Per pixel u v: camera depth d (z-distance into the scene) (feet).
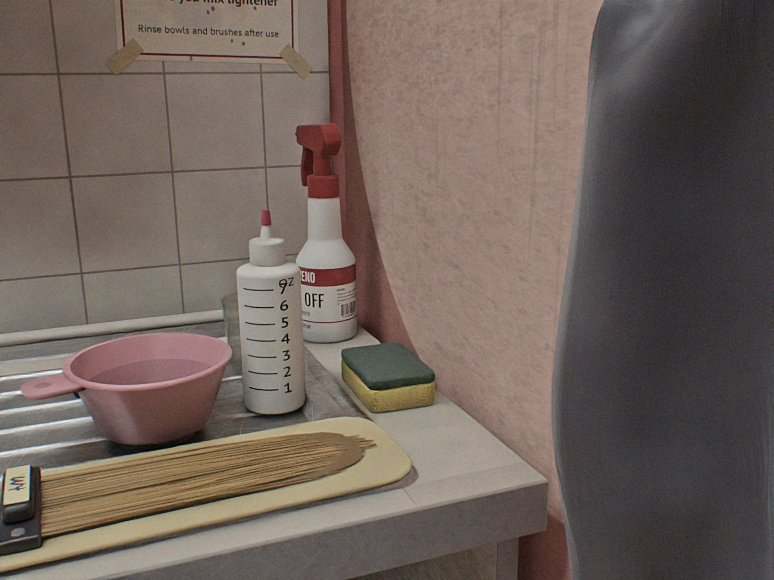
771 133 0.896
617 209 0.983
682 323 1.018
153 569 1.484
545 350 1.870
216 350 2.164
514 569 1.976
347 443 1.916
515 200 1.927
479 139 2.068
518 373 2.003
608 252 1.008
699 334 1.019
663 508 1.085
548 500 1.929
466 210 2.181
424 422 2.109
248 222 3.026
